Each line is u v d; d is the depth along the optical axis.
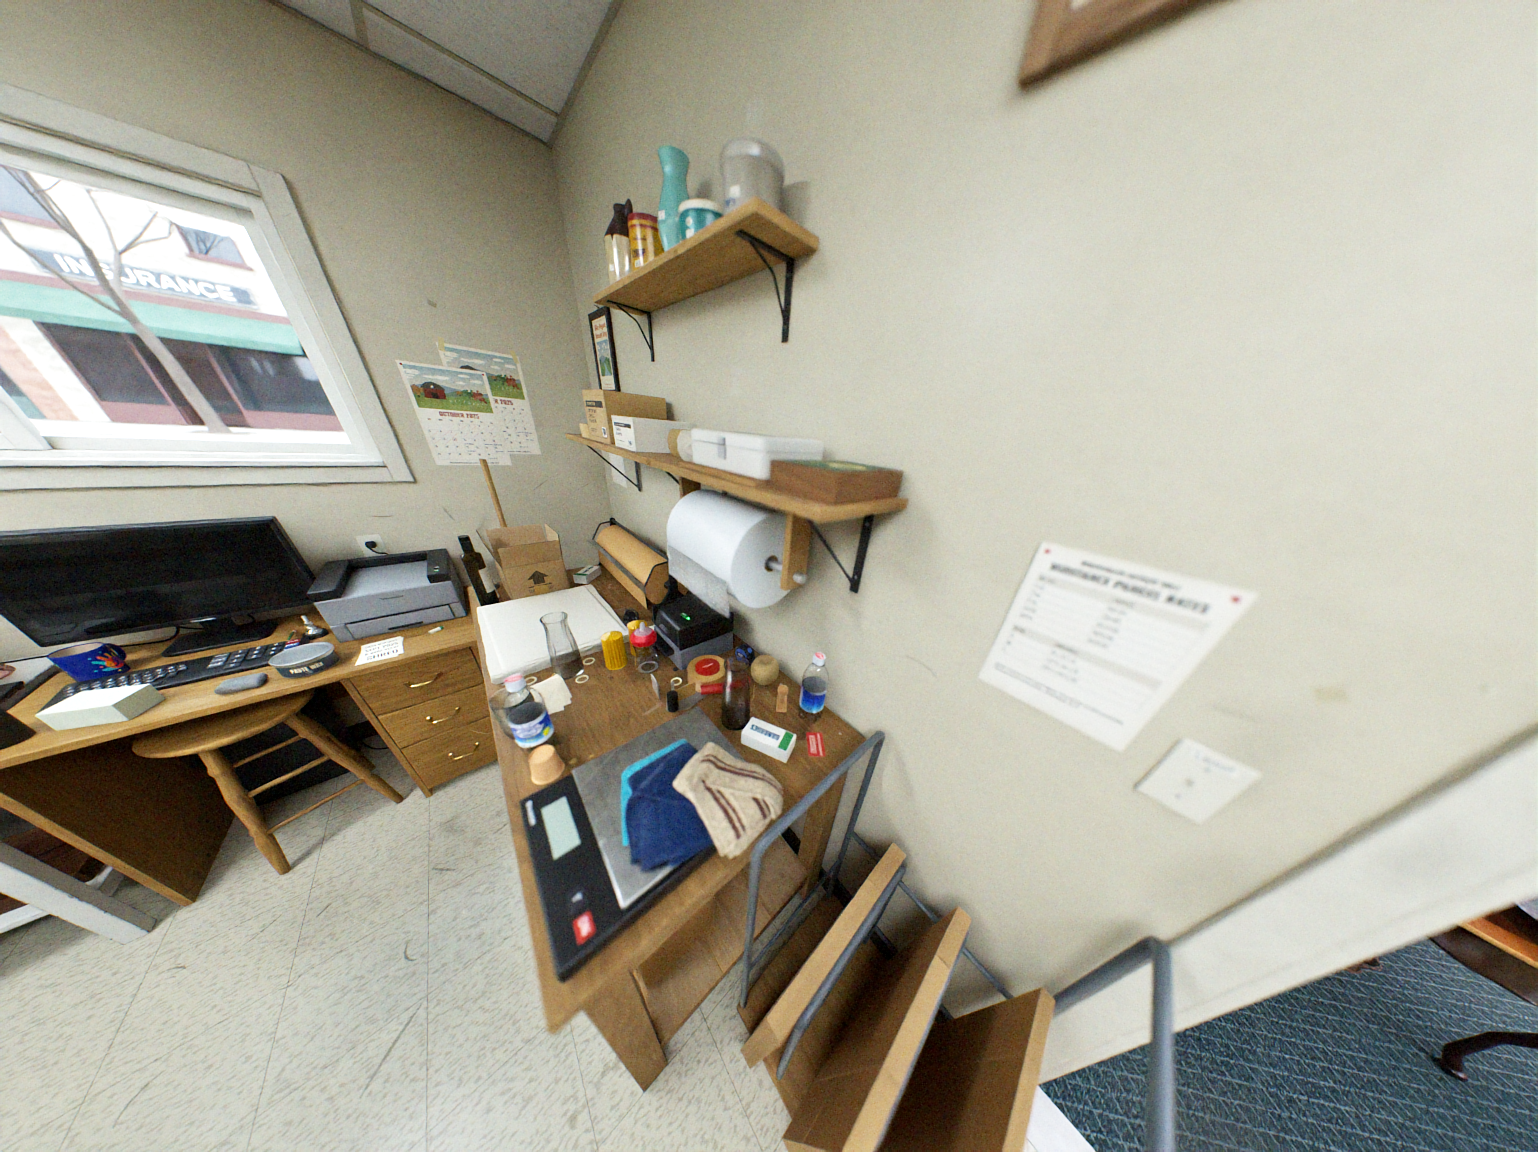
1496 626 0.291
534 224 1.424
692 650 1.066
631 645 1.115
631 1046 0.701
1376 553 0.322
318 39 1.002
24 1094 0.816
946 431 0.571
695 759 0.656
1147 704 0.471
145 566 1.063
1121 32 0.341
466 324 1.409
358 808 1.433
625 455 0.973
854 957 1.120
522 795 0.695
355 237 1.166
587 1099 0.876
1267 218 0.318
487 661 0.997
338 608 1.231
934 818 0.821
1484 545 0.286
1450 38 0.249
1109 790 0.536
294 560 1.254
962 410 0.545
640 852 0.557
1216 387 0.363
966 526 0.588
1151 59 0.340
